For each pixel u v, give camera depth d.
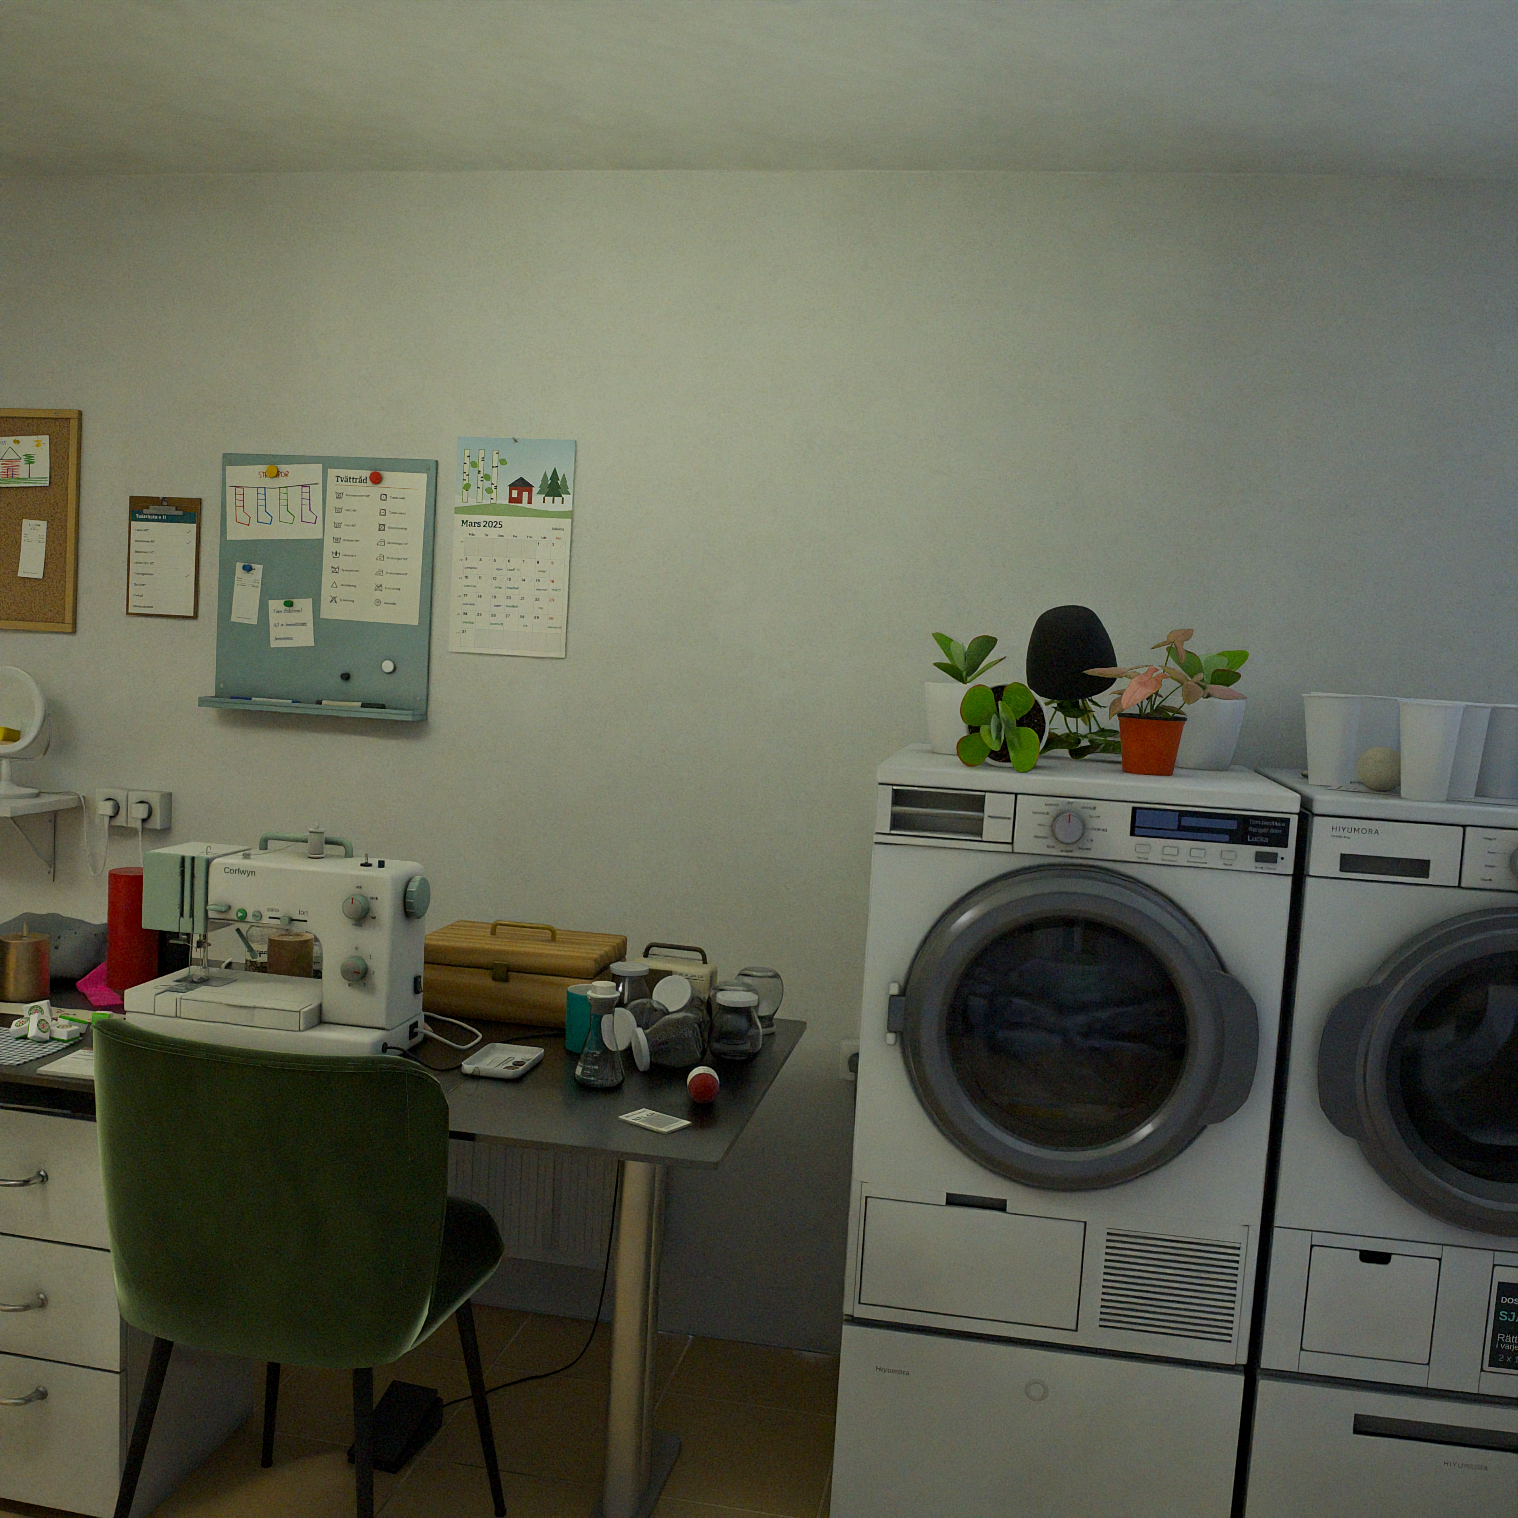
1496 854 2.040
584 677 2.912
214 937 3.092
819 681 2.830
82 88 2.515
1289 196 2.622
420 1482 2.384
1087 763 2.467
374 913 2.192
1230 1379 2.156
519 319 2.887
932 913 2.189
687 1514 2.342
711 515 2.846
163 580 3.049
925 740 2.802
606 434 2.872
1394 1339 2.111
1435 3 1.910
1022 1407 2.214
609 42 2.216
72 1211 2.146
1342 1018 2.061
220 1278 1.884
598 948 2.542
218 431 3.015
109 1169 1.939
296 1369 2.726
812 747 2.841
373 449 2.958
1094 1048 2.460
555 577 2.903
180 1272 1.900
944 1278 2.222
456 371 2.917
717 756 2.875
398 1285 1.884
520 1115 2.025
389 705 2.974
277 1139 1.829
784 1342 2.931
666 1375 2.792
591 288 2.858
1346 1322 2.121
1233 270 2.648
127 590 3.066
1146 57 2.153
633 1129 1.995
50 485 3.078
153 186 3.006
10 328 3.084
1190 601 2.700
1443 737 2.067
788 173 2.776
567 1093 2.136
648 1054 2.237
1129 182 2.669
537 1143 1.928
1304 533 2.656
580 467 2.885
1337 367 2.627
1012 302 2.720
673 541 2.862
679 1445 2.514
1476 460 2.596
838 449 2.795
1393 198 2.591
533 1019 2.490
